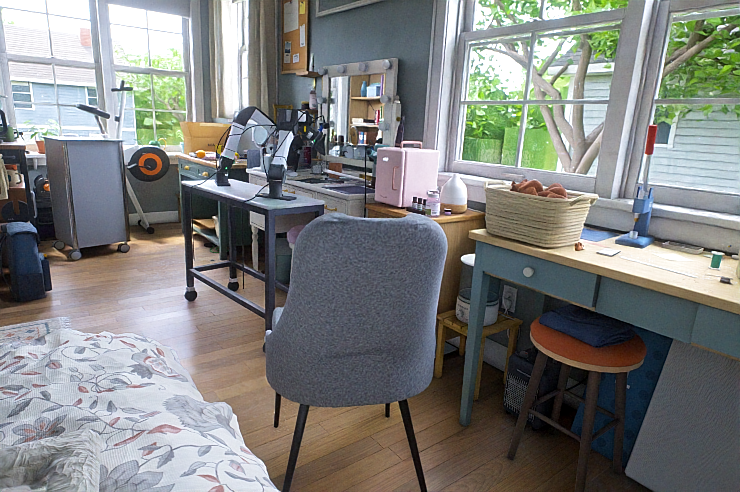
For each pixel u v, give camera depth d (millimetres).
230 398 1875
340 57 2973
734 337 1046
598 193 1768
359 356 1166
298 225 3077
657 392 1537
